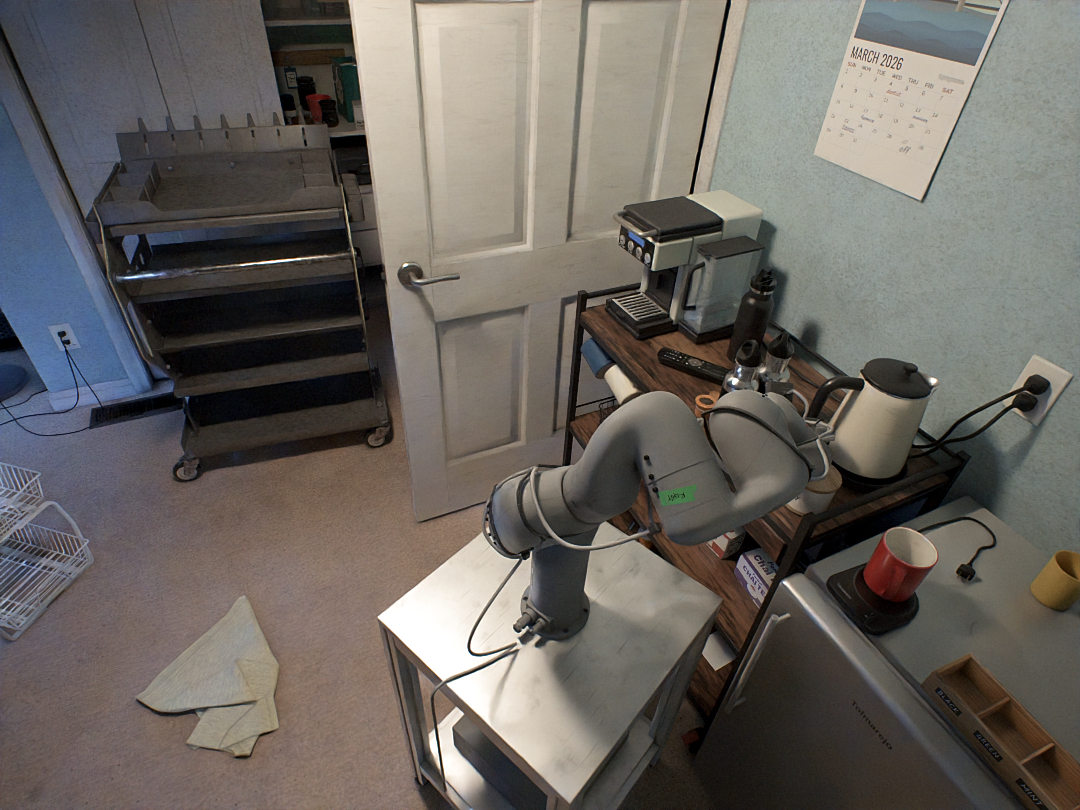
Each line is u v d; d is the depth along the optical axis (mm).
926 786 875
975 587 1062
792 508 1144
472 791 1402
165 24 2023
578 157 1613
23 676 1701
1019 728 864
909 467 1259
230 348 2330
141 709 1649
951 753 851
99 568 1978
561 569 978
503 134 1482
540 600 1050
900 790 923
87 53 1979
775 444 706
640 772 1459
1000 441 1187
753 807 1326
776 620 1034
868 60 1238
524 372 1974
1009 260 1096
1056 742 821
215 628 1833
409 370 1767
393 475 2353
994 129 1068
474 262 1651
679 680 1314
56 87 1998
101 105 2071
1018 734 865
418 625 1089
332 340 2402
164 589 1931
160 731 1609
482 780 1420
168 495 2226
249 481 2296
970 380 1212
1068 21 940
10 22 1860
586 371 2087
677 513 660
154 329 2000
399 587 1976
